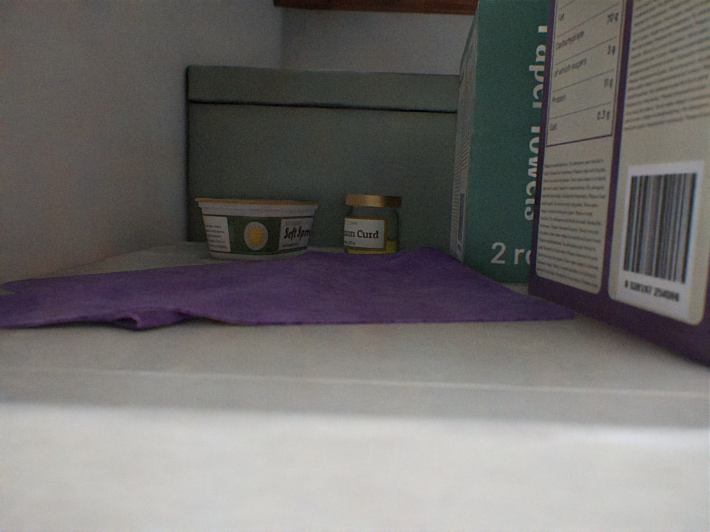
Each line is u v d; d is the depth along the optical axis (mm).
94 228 549
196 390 197
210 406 183
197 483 178
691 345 261
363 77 793
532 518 179
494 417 183
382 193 823
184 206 830
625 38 317
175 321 292
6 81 404
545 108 410
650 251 292
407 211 826
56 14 465
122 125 603
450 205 824
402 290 412
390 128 812
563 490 178
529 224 479
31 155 439
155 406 182
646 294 294
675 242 273
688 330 264
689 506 179
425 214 826
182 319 295
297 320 303
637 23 306
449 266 460
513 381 221
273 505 179
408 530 180
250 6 1248
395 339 279
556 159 392
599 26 343
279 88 795
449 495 178
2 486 179
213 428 177
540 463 177
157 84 701
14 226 421
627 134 313
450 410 188
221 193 824
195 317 304
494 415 185
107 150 570
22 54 421
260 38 1380
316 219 828
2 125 401
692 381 230
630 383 224
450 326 313
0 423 177
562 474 178
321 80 794
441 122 811
